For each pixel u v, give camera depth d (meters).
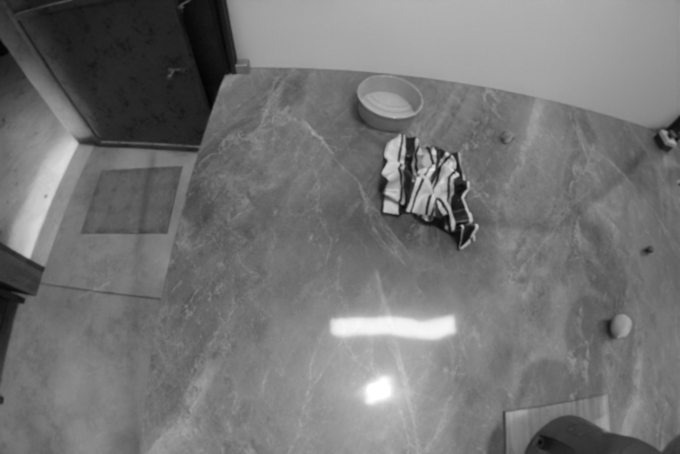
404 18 0.797
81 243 1.612
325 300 0.656
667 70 0.740
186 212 0.734
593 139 0.921
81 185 1.785
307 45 0.900
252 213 0.738
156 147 1.889
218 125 0.857
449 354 0.612
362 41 0.879
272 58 0.945
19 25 1.028
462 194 0.722
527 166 0.839
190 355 0.594
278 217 0.735
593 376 0.583
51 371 1.291
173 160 1.878
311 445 0.531
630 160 0.895
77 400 1.247
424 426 0.549
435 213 0.694
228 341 0.611
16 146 1.939
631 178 0.856
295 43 0.894
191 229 0.715
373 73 0.979
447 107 0.925
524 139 0.887
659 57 0.709
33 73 1.352
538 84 0.939
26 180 1.797
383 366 0.601
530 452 0.498
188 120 1.671
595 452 0.382
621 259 0.718
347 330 0.630
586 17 0.678
